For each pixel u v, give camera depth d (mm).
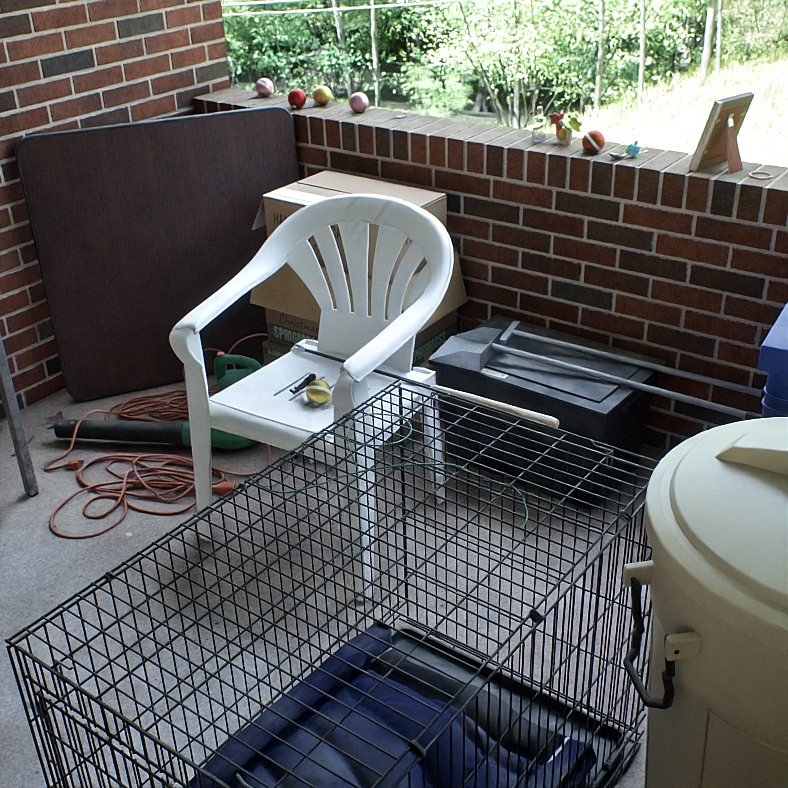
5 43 3062
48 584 2660
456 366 2889
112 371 3520
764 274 2692
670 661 1390
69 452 3216
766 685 1291
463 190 3161
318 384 2573
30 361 3446
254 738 1941
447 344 3002
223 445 3175
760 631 1241
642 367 2871
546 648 2393
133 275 3426
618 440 2827
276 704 2034
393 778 1930
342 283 2772
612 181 2847
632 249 2898
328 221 2742
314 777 1892
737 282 2747
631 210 2846
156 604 2576
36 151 3173
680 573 1334
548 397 2749
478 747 2057
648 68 16031
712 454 1506
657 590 1460
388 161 3292
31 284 3370
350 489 2416
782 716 1296
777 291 2690
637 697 2249
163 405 3486
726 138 2732
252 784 1887
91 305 3411
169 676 2352
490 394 2896
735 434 1557
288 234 2765
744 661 1301
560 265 3062
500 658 2369
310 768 1907
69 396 3565
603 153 2921
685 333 2905
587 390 2749
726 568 1298
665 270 2860
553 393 2755
